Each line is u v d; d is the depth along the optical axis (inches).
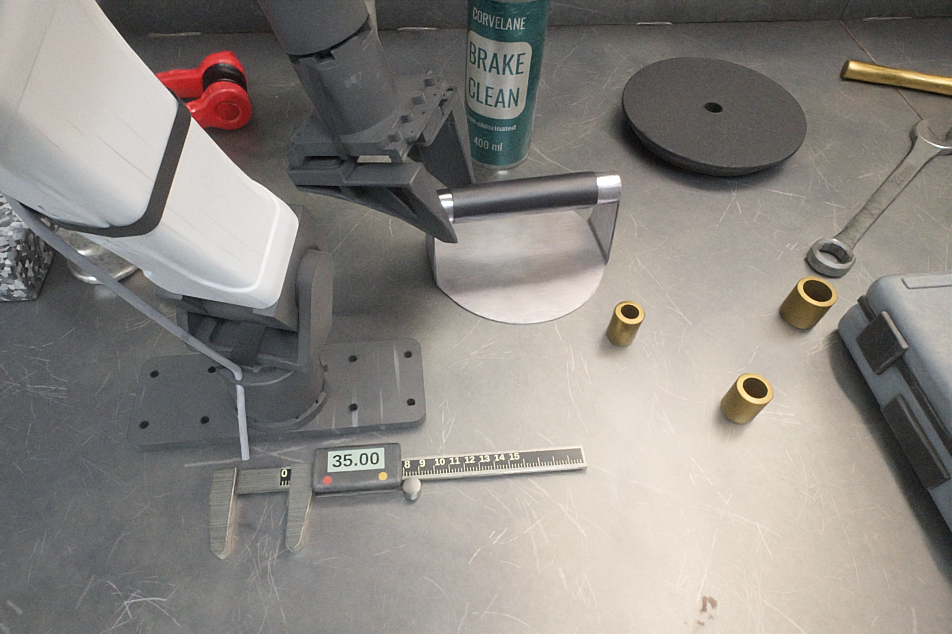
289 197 21.86
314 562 14.67
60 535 14.89
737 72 25.37
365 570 14.59
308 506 15.07
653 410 17.25
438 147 17.81
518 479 15.98
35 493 15.47
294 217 12.46
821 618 14.21
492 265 20.13
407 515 15.37
